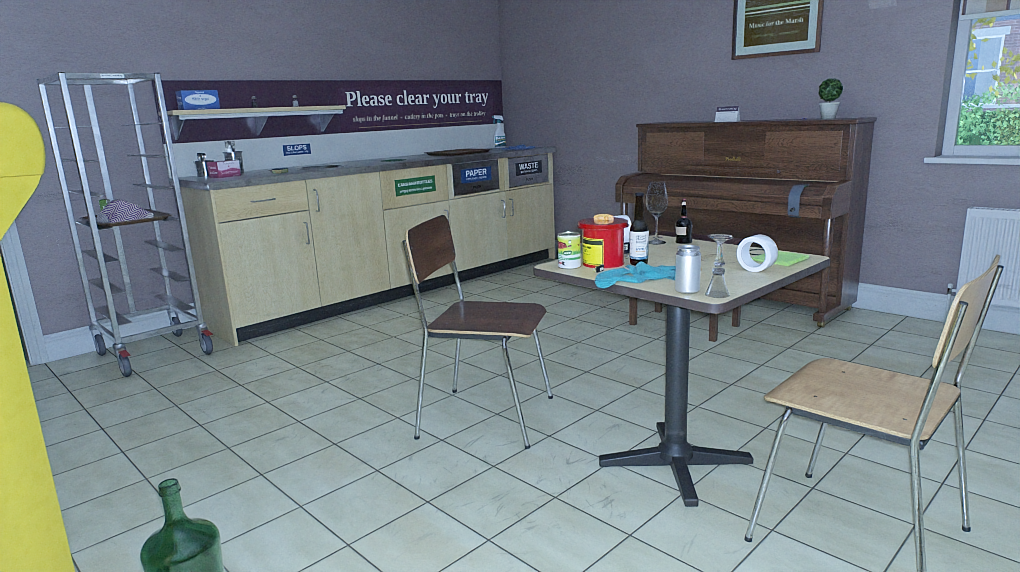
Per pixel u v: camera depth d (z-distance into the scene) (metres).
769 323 3.770
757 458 2.357
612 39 4.834
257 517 2.139
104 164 3.627
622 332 3.730
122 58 3.701
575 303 4.322
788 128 3.754
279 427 2.760
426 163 4.500
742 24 4.120
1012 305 3.370
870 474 2.227
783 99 4.054
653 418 2.692
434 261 2.658
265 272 3.840
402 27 4.939
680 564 1.833
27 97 3.430
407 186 4.448
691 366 3.206
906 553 1.837
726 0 4.174
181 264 4.095
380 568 1.871
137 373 3.436
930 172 3.581
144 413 2.953
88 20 3.563
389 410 2.873
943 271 3.638
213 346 3.801
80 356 3.732
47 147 3.523
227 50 4.089
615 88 4.907
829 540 1.905
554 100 5.349
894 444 2.410
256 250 3.782
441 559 1.898
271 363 3.493
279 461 2.484
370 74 4.812
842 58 3.770
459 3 5.273
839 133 3.563
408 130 5.067
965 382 2.896
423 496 2.215
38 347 3.619
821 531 1.946
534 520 2.059
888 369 3.069
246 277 3.765
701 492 2.167
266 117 4.105
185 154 3.970
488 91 5.572
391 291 4.563
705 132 4.122
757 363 3.206
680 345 2.189
